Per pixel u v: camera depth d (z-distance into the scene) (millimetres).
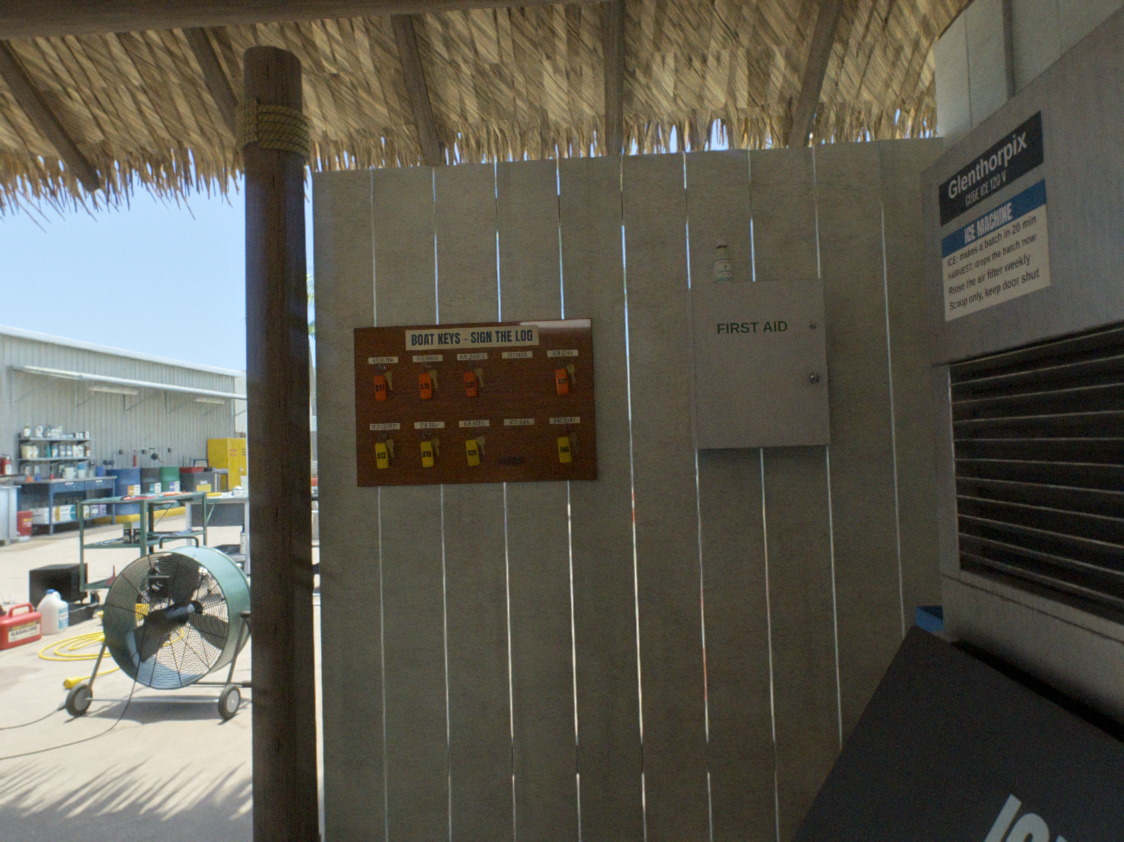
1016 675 846
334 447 2163
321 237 2189
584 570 2111
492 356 2128
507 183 2165
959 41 2008
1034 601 702
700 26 2500
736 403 1955
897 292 2093
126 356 14597
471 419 2125
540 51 2588
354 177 2190
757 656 2076
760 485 2093
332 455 2162
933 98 2734
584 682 2099
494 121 2800
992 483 771
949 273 845
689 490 2102
